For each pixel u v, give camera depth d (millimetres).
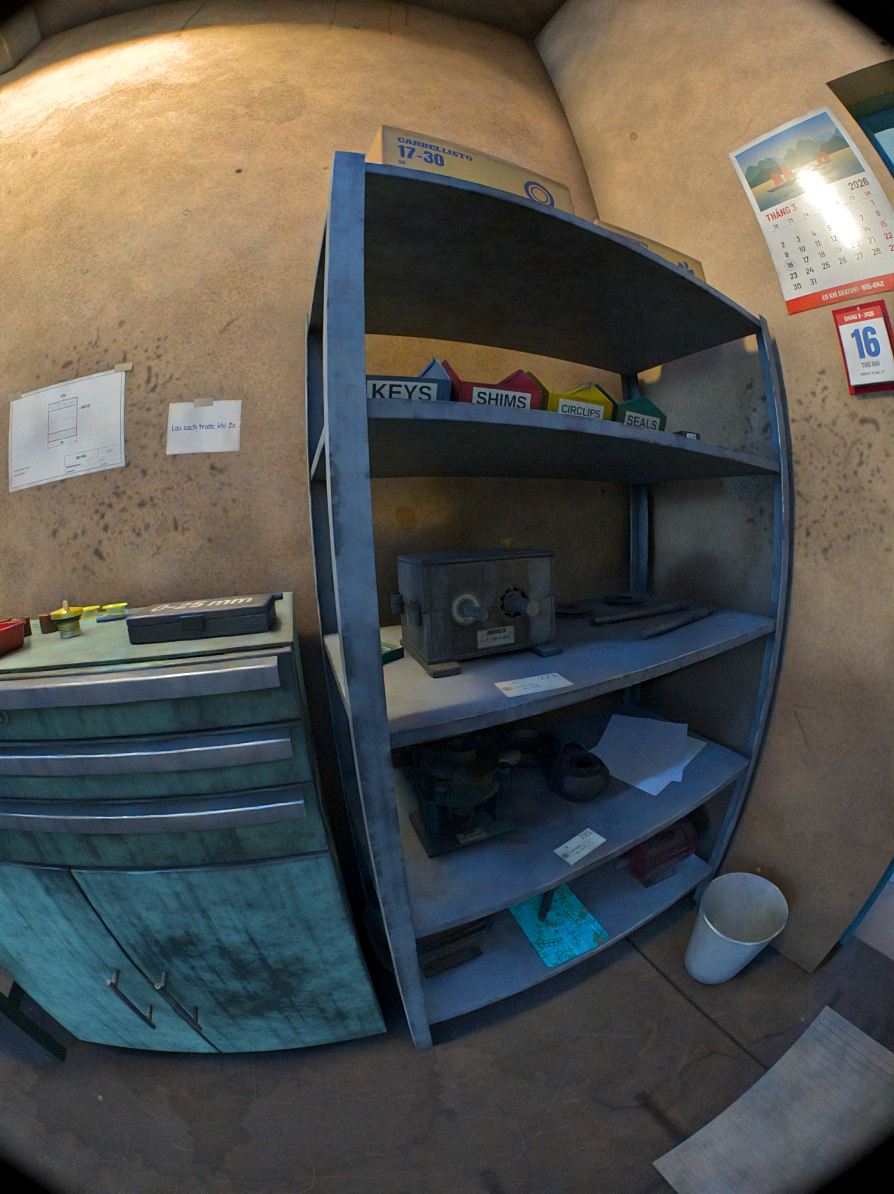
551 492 949
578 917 727
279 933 423
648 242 527
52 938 296
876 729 450
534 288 559
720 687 842
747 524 741
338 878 462
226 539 722
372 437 418
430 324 699
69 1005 295
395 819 398
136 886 348
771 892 574
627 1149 192
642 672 500
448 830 646
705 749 796
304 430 743
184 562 699
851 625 518
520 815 686
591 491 991
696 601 906
